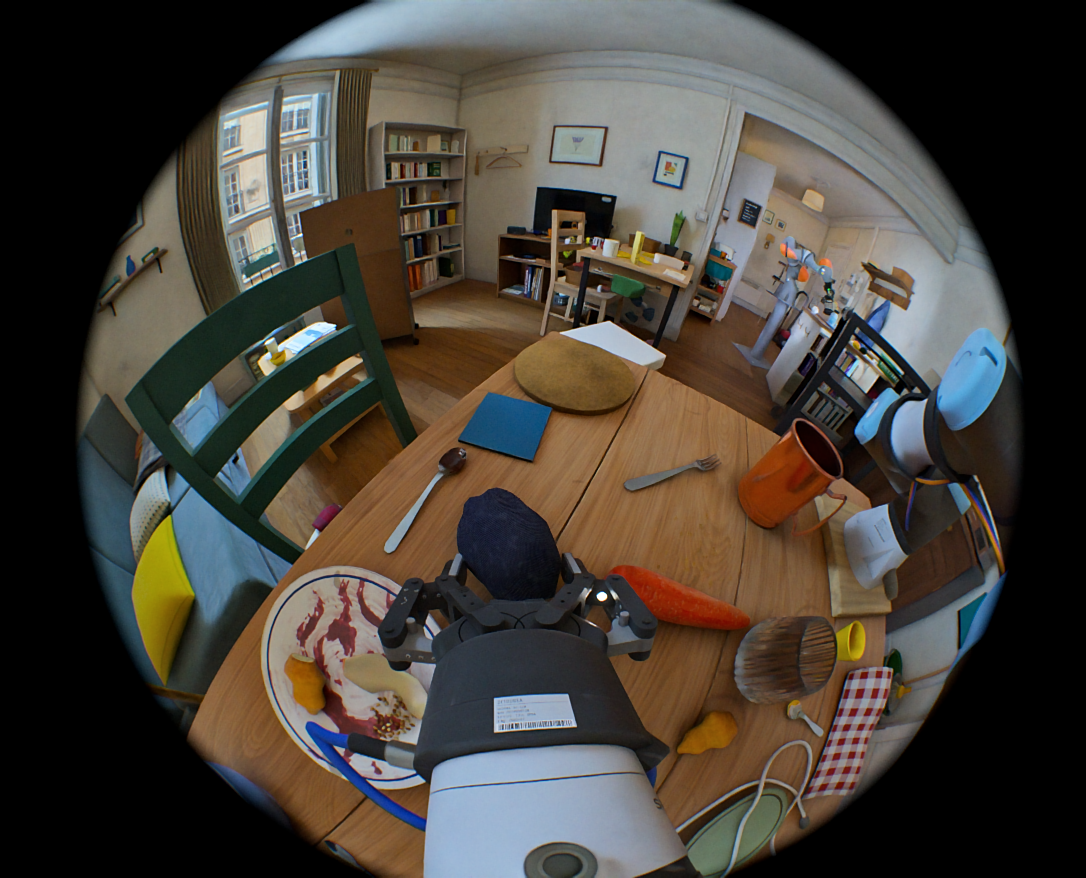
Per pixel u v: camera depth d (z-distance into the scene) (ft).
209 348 0.476
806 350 4.820
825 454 0.711
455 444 0.980
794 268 5.095
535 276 7.092
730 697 0.446
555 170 5.401
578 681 0.187
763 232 9.991
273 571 1.590
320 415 1.172
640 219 5.551
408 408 4.421
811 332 4.662
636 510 0.880
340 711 0.313
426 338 6.051
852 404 2.806
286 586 0.511
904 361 1.668
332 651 0.424
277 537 0.962
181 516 0.995
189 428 1.689
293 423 3.836
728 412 1.327
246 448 3.233
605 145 4.338
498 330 6.547
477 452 0.968
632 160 4.406
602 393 1.223
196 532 1.019
